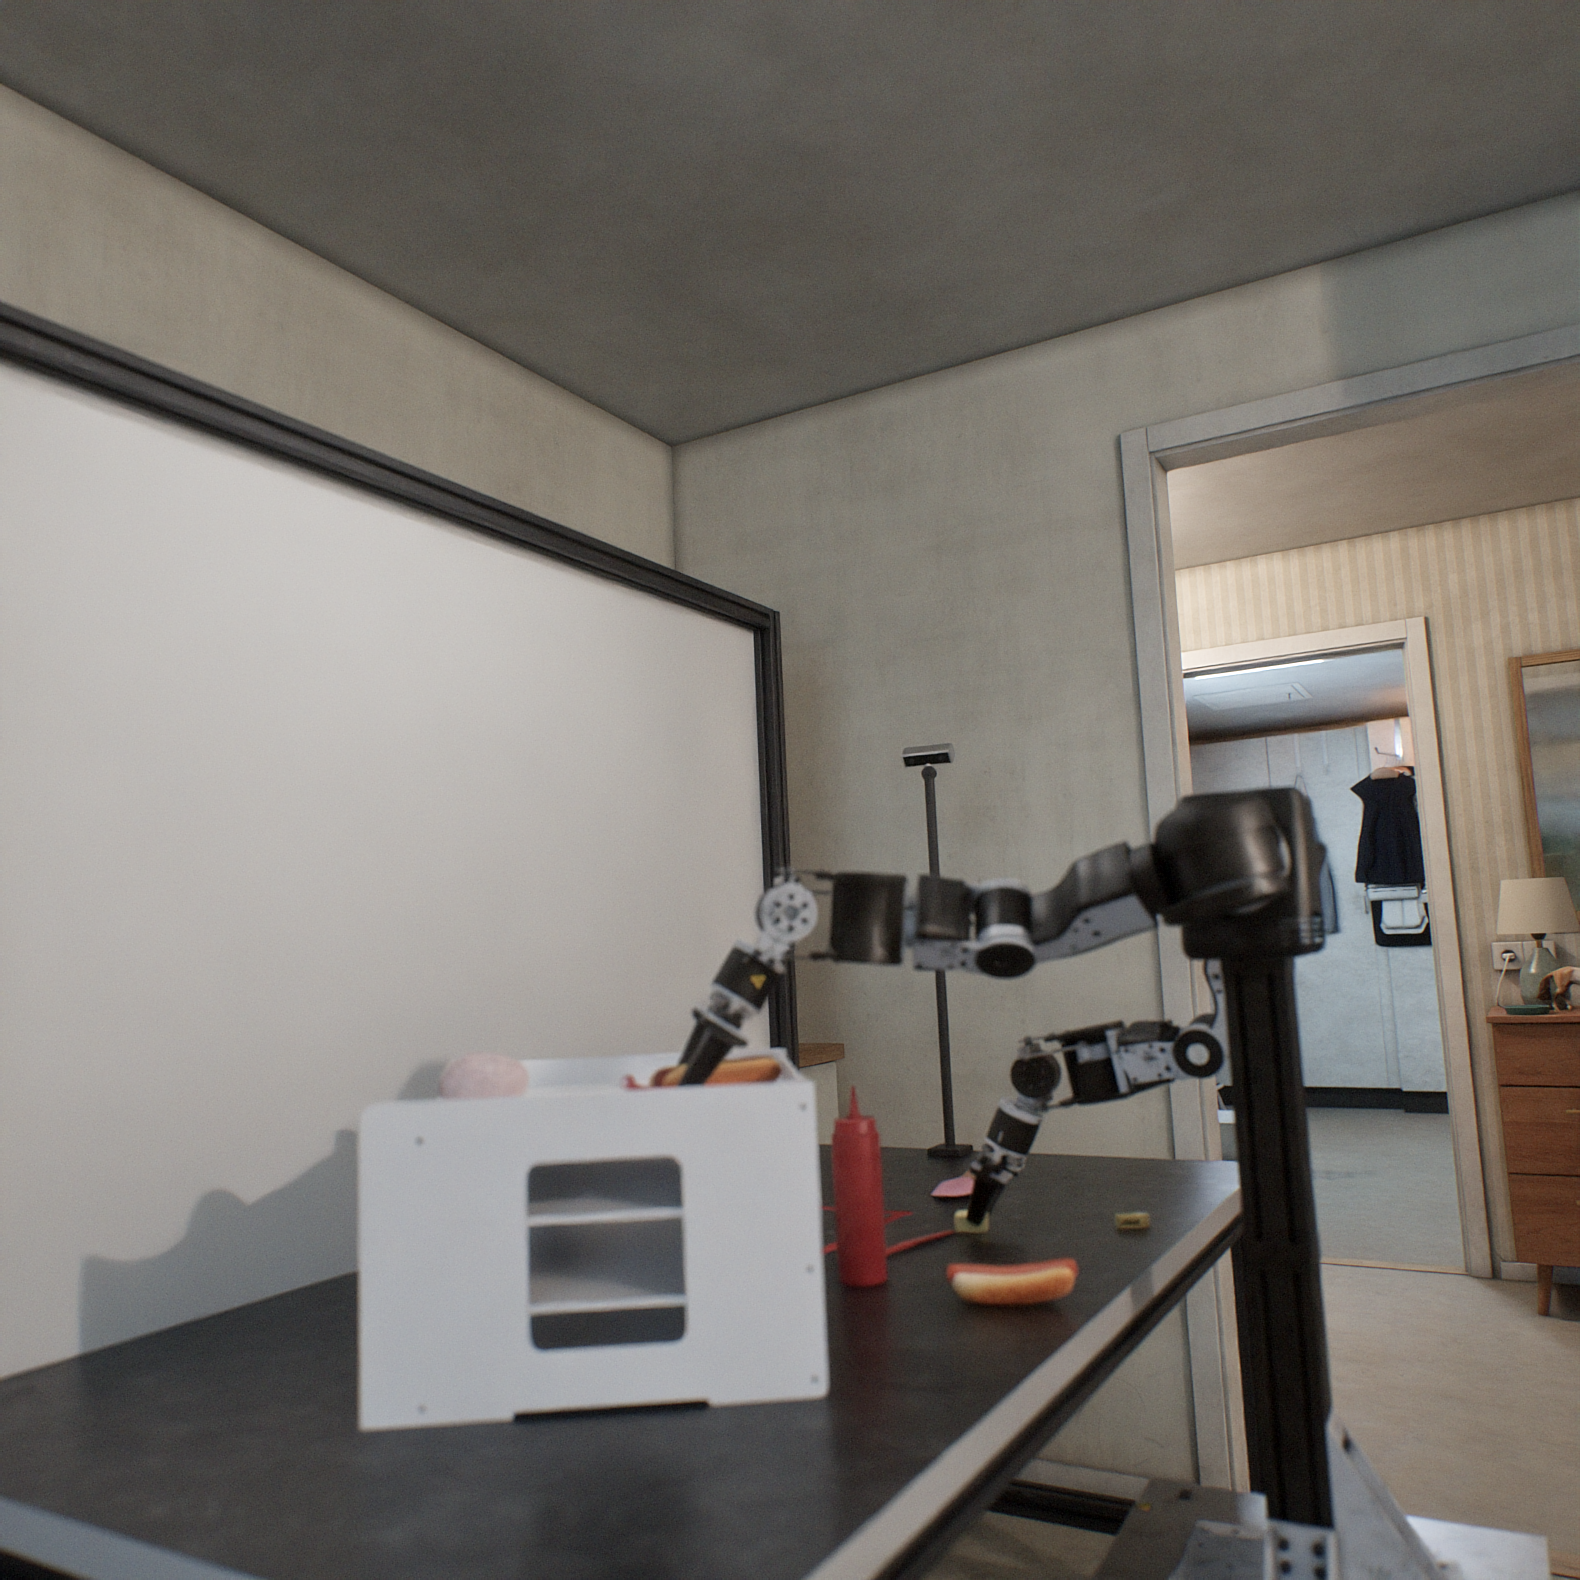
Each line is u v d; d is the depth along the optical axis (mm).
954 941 1215
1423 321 2408
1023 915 1235
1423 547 4208
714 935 2252
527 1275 1026
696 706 2272
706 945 2227
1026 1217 1656
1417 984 7396
